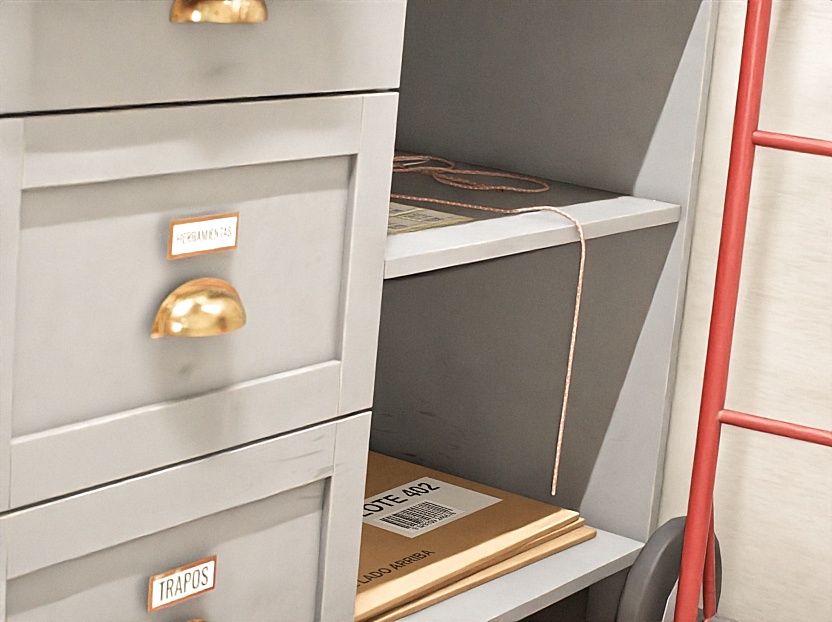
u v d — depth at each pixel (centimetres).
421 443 234.2
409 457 235.6
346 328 159.8
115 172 133.2
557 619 216.9
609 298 215.5
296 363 156.3
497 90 221.0
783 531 210.1
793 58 202.4
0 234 125.2
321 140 151.9
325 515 163.4
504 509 215.8
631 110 210.8
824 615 208.3
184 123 138.1
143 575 145.4
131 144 134.0
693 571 192.1
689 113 206.5
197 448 146.7
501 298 224.4
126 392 139.8
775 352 208.1
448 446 231.7
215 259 145.2
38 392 132.2
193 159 139.7
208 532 151.1
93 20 128.4
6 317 127.2
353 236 158.0
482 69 221.9
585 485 220.6
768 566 211.8
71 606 139.3
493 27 220.3
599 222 193.9
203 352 146.2
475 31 221.8
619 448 217.2
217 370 148.0
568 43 214.5
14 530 131.7
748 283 209.0
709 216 210.9
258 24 142.7
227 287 145.5
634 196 211.6
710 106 209.1
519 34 218.3
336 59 151.4
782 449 209.0
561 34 214.9
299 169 151.6
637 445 215.7
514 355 224.3
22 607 135.0
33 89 125.1
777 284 206.9
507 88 220.2
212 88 139.9
